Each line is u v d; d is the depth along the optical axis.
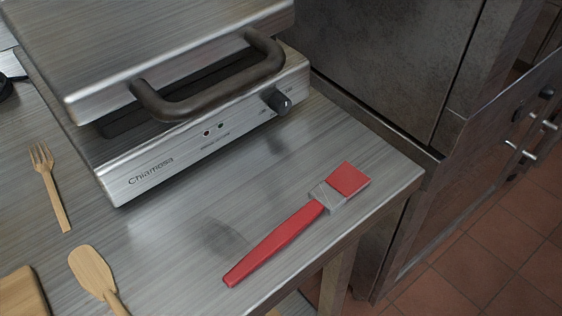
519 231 1.448
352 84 0.710
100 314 0.395
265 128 0.555
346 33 0.656
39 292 0.398
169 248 0.439
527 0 0.428
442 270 1.359
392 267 0.962
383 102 0.670
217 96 0.380
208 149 0.496
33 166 0.520
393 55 0.599
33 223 0.464
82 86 0.372
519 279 1.333
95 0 0.474
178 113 0.366
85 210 0.474
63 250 0.441
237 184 0.494
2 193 0.493
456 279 1.338
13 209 0.477
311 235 0.446
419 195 0.722
